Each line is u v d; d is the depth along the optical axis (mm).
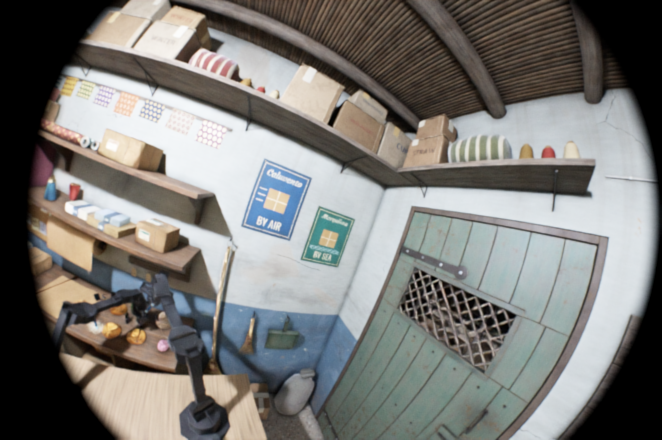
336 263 1136
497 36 293
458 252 643
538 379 212
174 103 557
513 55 318
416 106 877
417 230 880
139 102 453
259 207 867
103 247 383
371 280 1054
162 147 576
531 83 363
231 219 809
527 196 436
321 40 605
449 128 720
